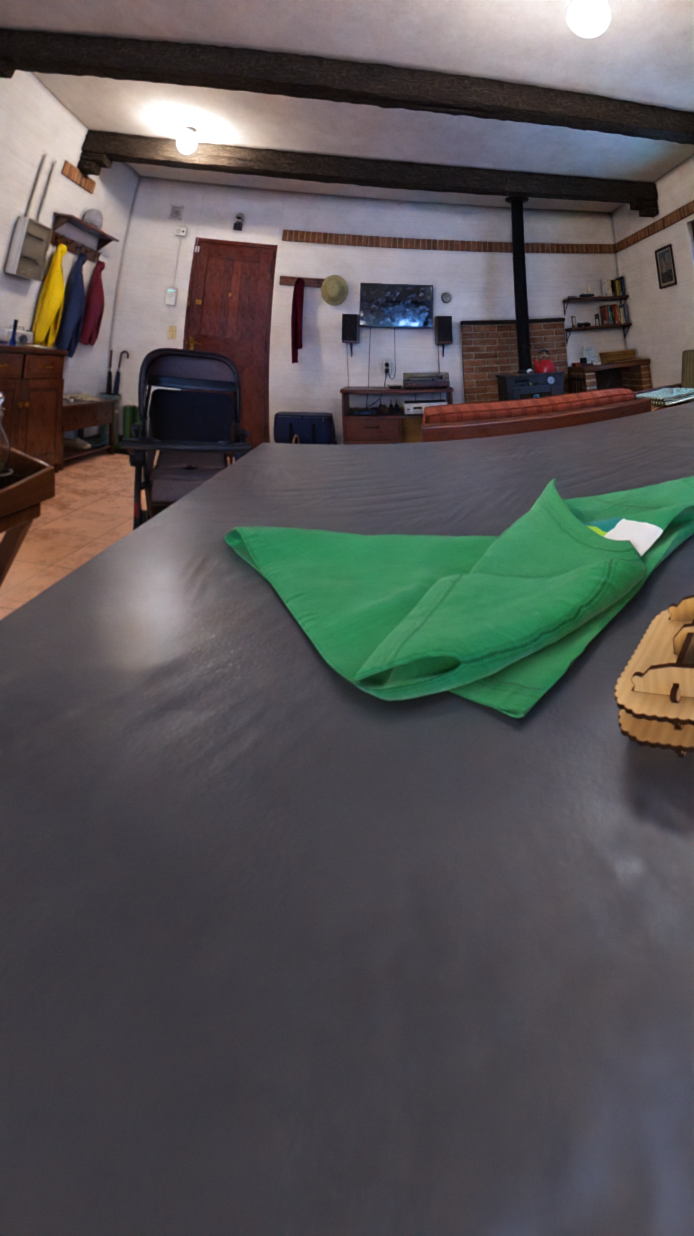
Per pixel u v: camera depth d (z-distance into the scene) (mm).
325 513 384
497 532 381
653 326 4429
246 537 246
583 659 175
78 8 1342
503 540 316
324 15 1928
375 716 111
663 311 4298
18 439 1021
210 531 266
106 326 2425
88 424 1685
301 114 2695
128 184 2912
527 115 2731
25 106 1529
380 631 179
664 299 4306
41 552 620
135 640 100
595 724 121
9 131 1401
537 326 4500
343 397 3062
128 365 2474
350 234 4045
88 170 2204
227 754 63
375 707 117
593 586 228
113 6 1432
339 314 3694
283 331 3374
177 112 2368
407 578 254
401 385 3525
